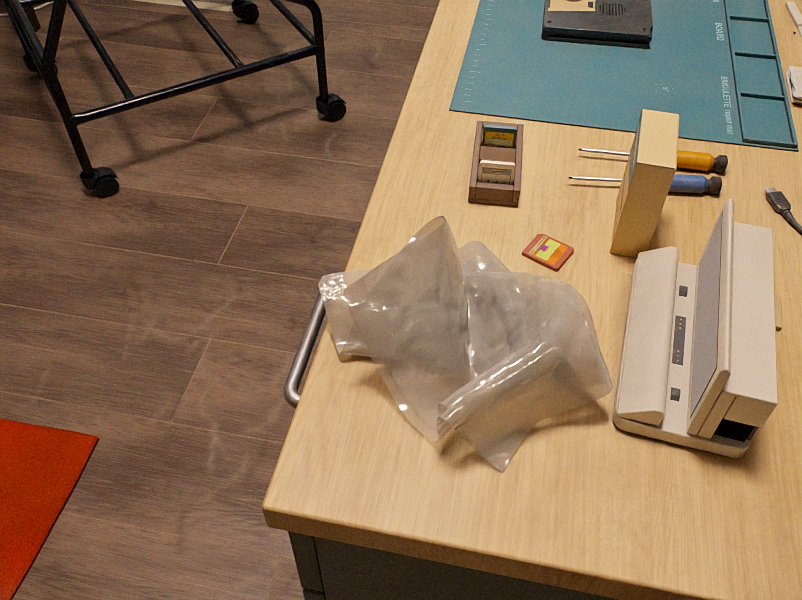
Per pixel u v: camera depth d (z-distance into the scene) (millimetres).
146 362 1439
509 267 562
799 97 686
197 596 1150
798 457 458
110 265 1606
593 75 725
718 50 753
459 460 456
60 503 1239
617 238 558
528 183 624
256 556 1190
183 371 1425
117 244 1647
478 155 622
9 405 1376
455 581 487
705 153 627
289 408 1370
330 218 1702
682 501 439
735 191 617
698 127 670
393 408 480
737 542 423
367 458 457
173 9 2313
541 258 562
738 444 450
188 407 1372
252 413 1363
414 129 673
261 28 2241
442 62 744
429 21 2268
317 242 1651
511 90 709
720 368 409
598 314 532
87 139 1890
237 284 1570
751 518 432
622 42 758
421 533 426
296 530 450
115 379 1413
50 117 1950
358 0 2352
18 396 1389
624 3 785
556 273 558
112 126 1926
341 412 479
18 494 1254
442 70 735
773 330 446
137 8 2316
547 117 681
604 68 733
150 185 1776
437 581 493
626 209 537
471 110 688
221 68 2101
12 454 1301
